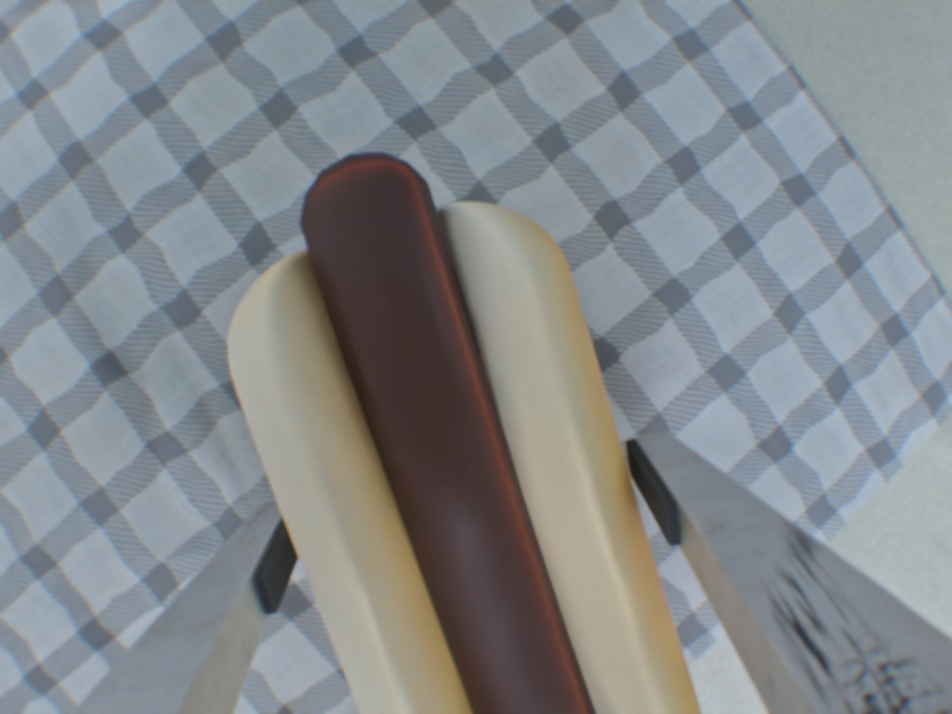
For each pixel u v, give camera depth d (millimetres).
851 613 77
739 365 171
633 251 168
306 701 161
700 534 105
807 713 67
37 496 154
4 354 153
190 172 157
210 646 96
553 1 166
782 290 172
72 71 154
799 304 173
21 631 153
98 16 154
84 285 155
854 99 175
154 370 157
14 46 152
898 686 63
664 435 146
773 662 77
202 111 158
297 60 160
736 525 104
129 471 156
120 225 156
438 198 163
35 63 153
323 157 161
